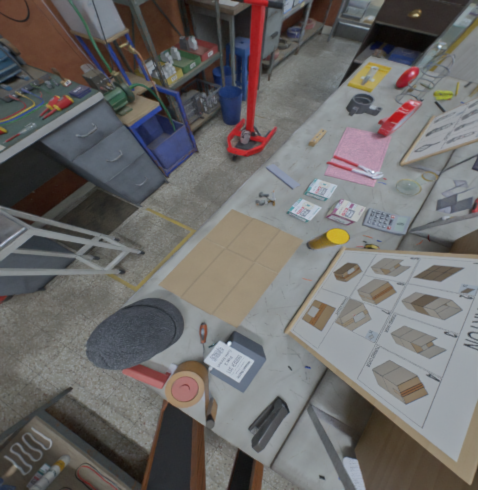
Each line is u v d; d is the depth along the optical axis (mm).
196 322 483
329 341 374
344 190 617
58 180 1335
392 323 319
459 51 818
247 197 611
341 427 407
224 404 424
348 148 672
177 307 496
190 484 425
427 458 246
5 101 750
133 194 1334
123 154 1062
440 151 548
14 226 604
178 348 463
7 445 855
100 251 1390
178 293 502
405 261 382
